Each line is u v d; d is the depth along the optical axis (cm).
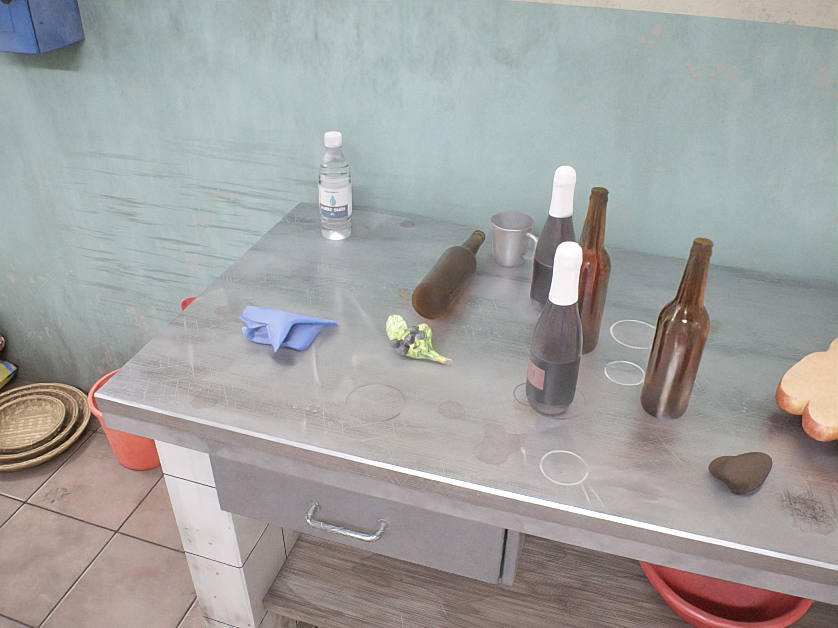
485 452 95.5
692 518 86.1
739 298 128.8
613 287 131.5
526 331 119.4
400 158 150.9
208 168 167.0
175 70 155.9
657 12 121.6
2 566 172.1
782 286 132.6
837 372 102.1
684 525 85.2
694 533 84.2
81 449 207.1
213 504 118.8
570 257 89.4
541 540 151.1
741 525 85.2
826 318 123.6
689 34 121.8
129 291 196.4
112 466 201.6
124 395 104.4
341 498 103.6
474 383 107.8
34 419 215.8
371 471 94.7
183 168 169.1
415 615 135.9
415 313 123.6
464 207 152.3
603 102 132.3
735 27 119.0
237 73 151.8
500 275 134.7
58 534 180.9
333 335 117.8
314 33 142.1
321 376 108.8
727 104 125.8
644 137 133.4
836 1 112.3
